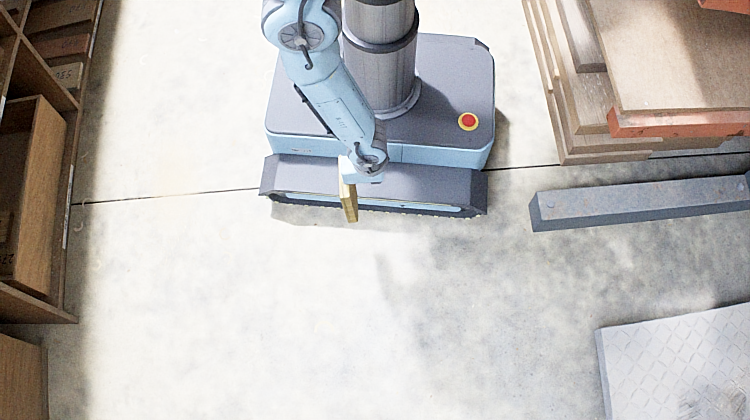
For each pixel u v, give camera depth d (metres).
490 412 1.388
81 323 1.467
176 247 1.544
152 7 1.840
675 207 1.468
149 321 1.472
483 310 1.480
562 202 1.475
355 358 1.440
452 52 1.470
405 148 1.405
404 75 1.288
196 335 1.460
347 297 1.495
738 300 1.472
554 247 1.537
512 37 1.777
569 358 1.432
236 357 1.441
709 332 1.372
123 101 1.710
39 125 1.382
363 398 1.405
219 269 1.523
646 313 1.468
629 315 1.467
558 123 1.499
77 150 1.649
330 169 1.475
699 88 1.046
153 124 1.679
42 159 1.394
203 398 1.403
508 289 1.499
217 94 1.711
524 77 1.724
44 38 1.668
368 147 1.022
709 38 1.092
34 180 1.346
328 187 1.458
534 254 1.531
